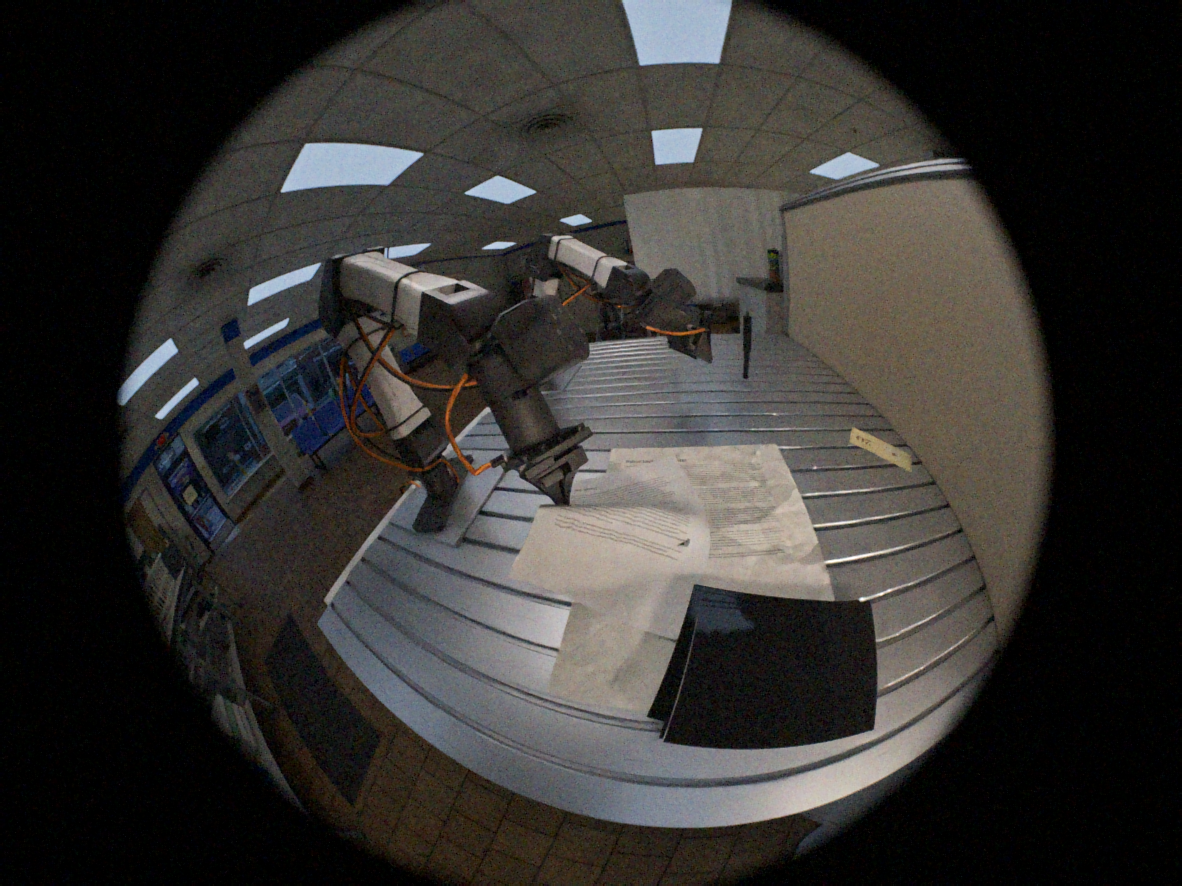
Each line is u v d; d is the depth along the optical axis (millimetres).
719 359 760
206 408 1428
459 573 331
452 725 143
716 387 608
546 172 2356
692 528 291
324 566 1323
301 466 2499
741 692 131
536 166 2118
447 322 203
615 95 888
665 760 105
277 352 3201
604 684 182
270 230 636
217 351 1142
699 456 422
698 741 104
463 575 327
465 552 348
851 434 356
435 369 6432
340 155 546
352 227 1668
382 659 208
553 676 195
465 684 187
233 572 1060
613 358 927
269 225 576
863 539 205
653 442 481
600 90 818
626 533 281
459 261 3807
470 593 290
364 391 3719
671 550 280
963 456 116
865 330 383
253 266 786
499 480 472
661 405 586
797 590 201
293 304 2381
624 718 150
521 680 193
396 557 350
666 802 65
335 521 1793
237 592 838
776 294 1118
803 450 367
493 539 363
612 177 2859
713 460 406
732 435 447
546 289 608
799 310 730
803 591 197
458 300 208
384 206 1666
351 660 187
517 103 860
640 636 218
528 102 876
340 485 2355
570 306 4803
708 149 1774
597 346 1109
